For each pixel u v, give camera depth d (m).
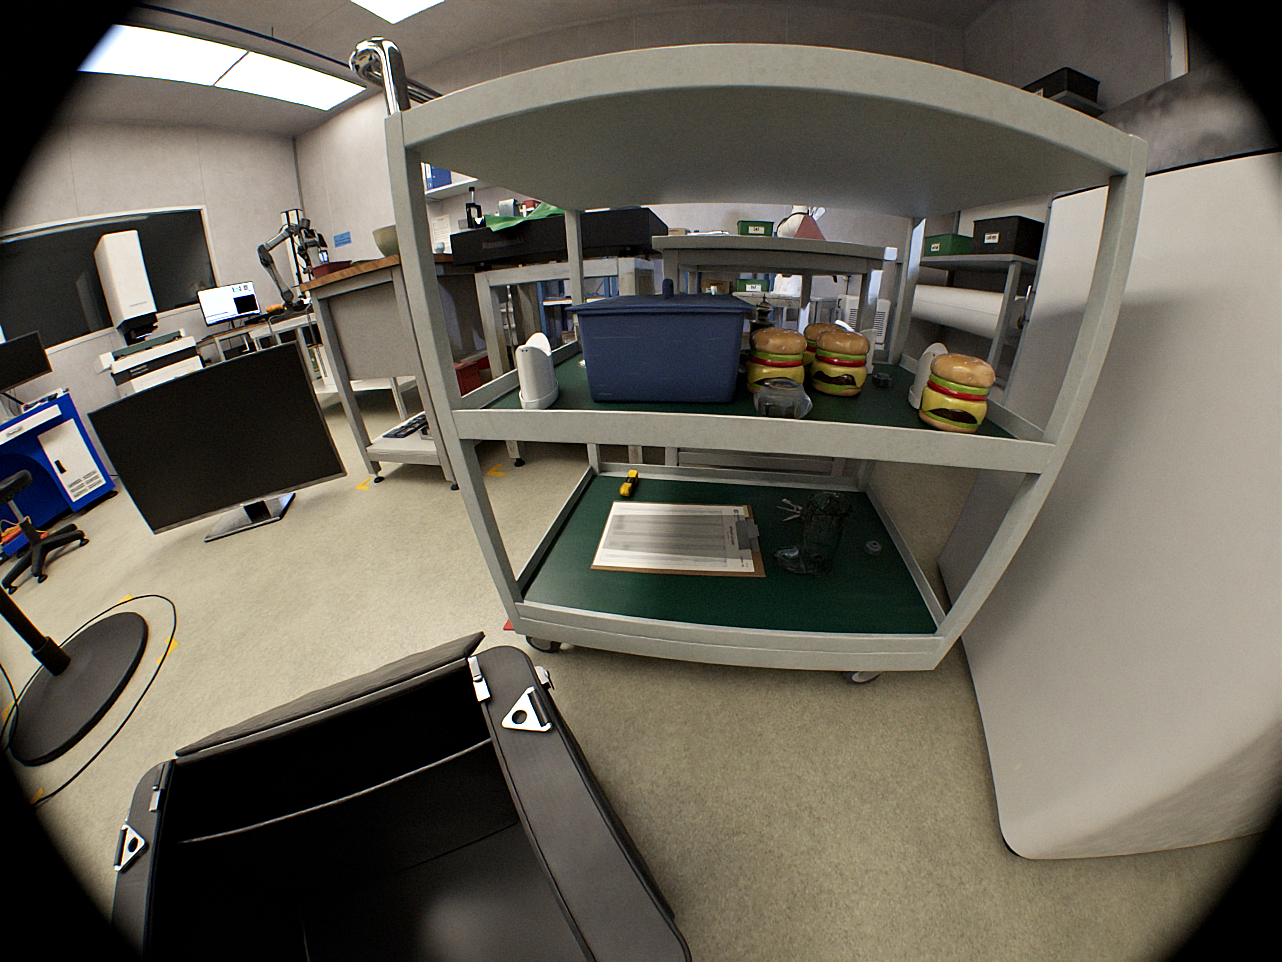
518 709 0.303
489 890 0.320
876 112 0.209
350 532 1.013
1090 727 0.249
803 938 0.271
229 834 0.157
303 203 2.709
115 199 0.983
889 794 0.418
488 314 1.085
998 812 0.348
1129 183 0.151
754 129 0.279
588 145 0.320
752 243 0.699
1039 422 0.480
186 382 0.769
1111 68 0.563
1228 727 0.098
